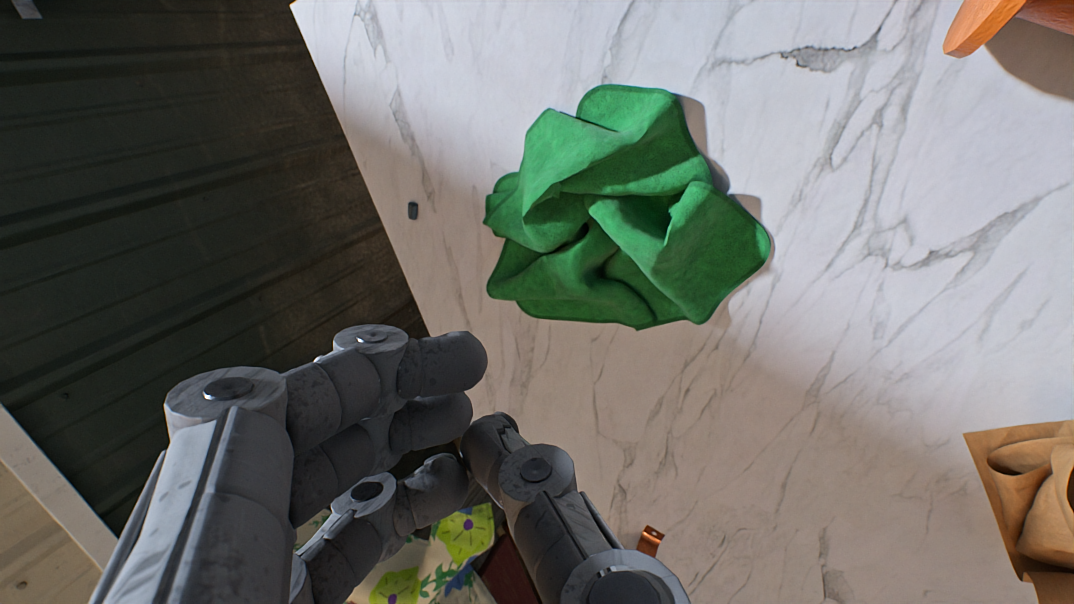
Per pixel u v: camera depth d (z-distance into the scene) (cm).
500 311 42.2
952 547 33.3
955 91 22.5
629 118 29.2
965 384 28.1
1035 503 27.4
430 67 34.2
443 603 61.1
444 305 45.1
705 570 46.0
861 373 30.6
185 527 5.1
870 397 31.0
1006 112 22.0
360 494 11.5
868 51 23.2
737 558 43.3
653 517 45.8
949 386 28.6
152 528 5.5
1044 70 20.9
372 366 9.5
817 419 33.4
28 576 76.3
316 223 121.4
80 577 81.3
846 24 23.1
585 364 40.6
